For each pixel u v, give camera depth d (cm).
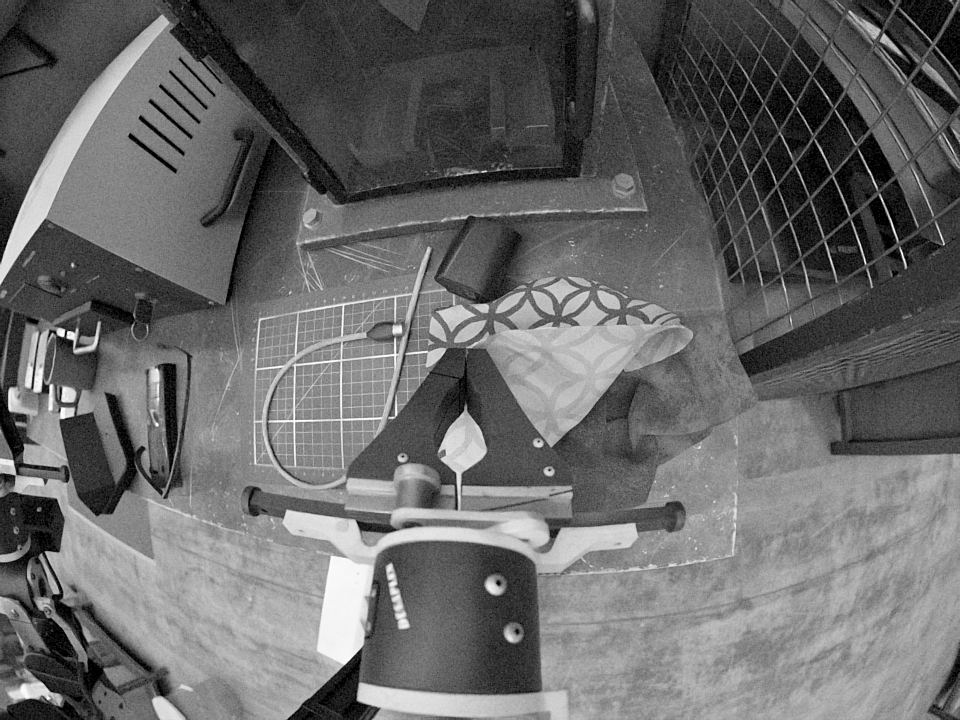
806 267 42.5
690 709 77.1
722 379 25.1
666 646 85.5
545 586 96.1
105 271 21.0
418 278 30.3
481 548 10.0
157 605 113.7
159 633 110.7
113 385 36.9
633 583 92.2
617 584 92.9
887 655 56.4
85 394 38.6
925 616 53.5
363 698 7.0
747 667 77.0
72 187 13.1
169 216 24.1
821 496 85.2
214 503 30.5
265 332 32.5
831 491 84.6
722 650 81.0
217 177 29.5
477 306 26.7
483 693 6.8
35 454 162.4
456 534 10.2
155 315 33.7
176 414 33.3
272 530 29.0
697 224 28.3
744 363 36.1
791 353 26.7
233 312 34.1
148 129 19.1
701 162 51.3
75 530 134.5
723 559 88.5
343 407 29.7
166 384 32.6
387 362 29.8
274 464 29.4
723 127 55.1
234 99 29.0
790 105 44.5
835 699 59.4
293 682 98.7
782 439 92.1
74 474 26.0
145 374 32.6
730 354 25.8
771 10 27.7
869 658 60.3
